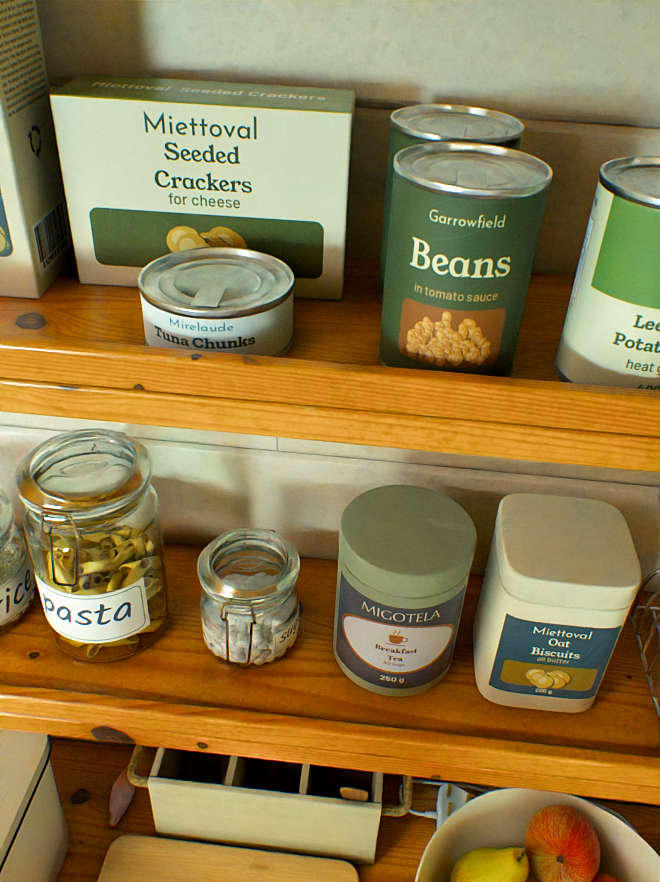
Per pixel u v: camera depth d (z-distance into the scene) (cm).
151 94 44.1
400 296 39.3
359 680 61.2
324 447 65.9
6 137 42.3
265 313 40.8
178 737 57.8
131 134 44.2
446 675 62.9
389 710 60.0
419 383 38.1
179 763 89.9
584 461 39.8
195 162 44.9
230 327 40.2
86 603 57.9
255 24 47.7
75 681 60.9
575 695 59.1
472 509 68.3
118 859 82.0
